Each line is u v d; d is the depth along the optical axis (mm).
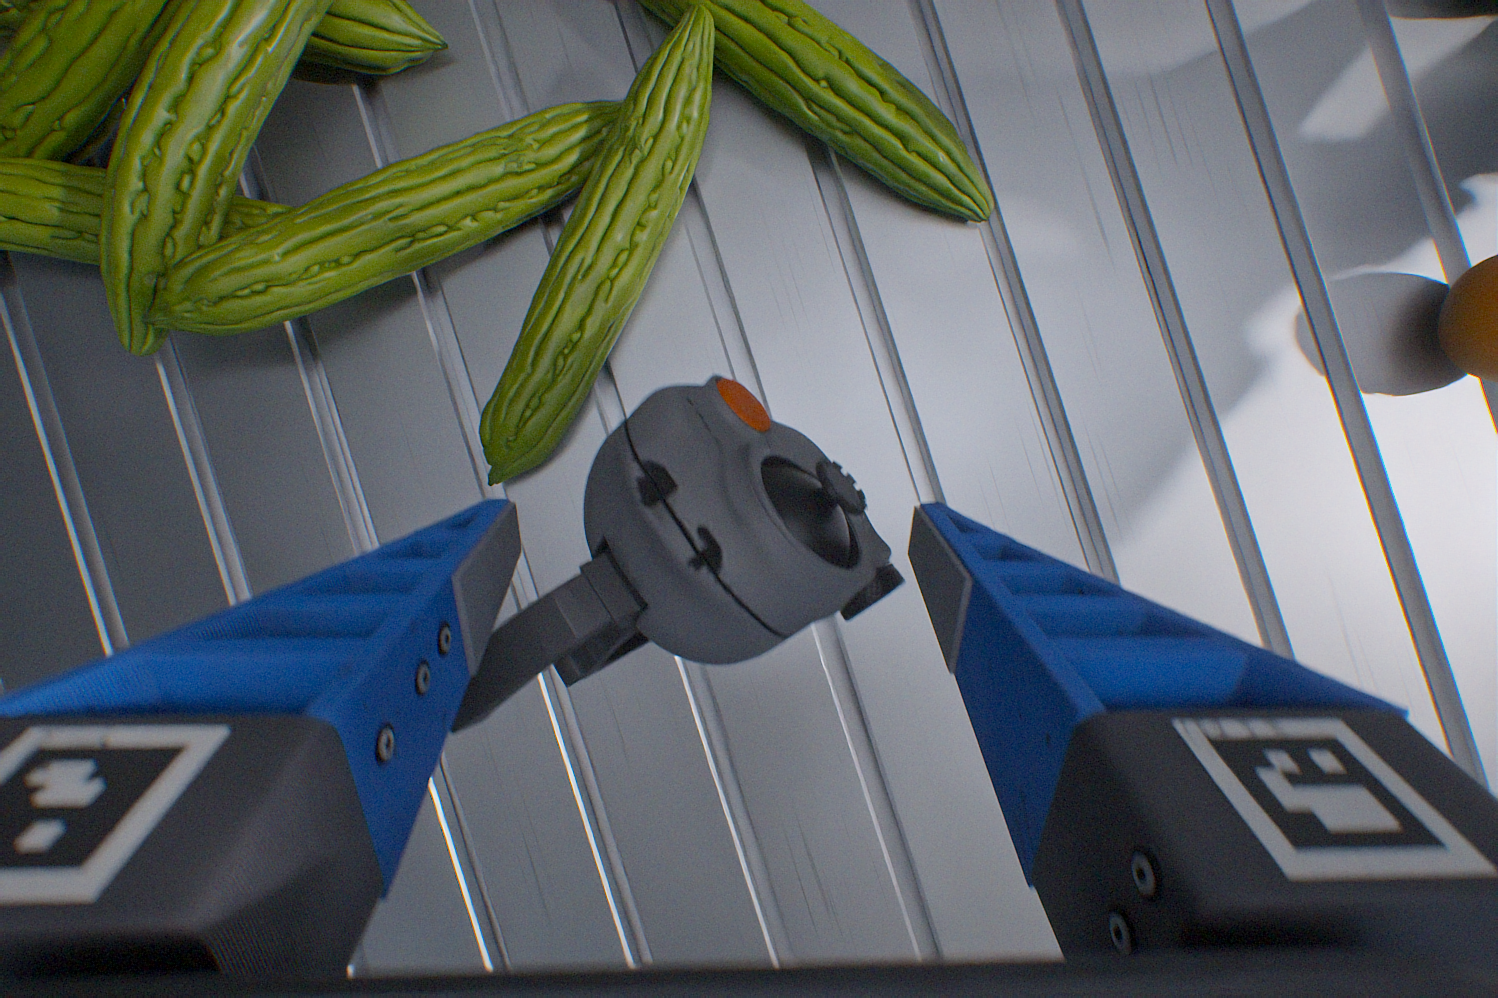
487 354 319
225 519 332
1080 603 103
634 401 318
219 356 322
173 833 61
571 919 318
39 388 329
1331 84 312
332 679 87
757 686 316
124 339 271
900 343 316
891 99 282
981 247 315
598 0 319
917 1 328
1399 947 63
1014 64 315
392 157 333
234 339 322
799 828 316
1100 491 314
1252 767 72
